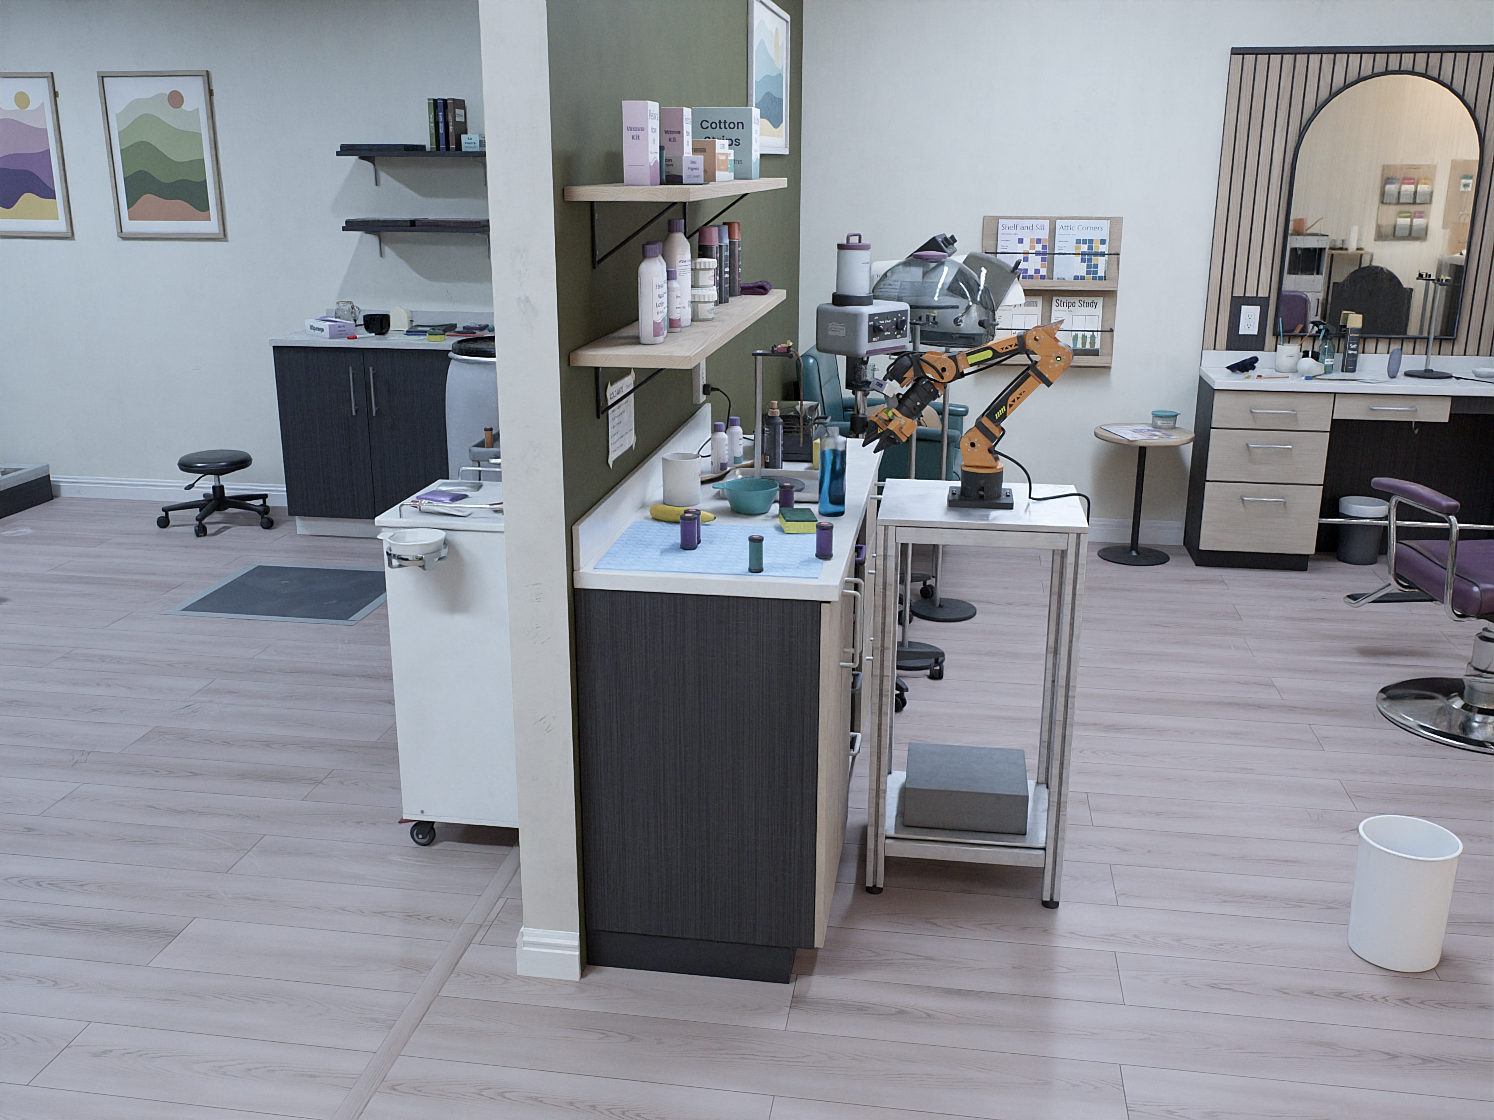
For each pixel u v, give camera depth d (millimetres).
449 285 6318
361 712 4238
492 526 3101
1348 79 5460
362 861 3339
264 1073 2565
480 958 2935
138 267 6539
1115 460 6052
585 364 2561
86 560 5834
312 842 3432
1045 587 5491
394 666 3250
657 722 2721
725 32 4001
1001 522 2904
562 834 2781
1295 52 5457
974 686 4457
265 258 6424
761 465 3562
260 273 6449
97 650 4767
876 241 5955
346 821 3541
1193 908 3137
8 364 6793
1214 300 5774
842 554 2769
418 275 6328
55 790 3711
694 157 2669
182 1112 2459
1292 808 3622
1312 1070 2579
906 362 3031
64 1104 2480
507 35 2359
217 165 6327
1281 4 5448
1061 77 5652
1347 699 4356
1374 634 4954
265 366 6576
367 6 6025
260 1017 2732
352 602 5283
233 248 6436
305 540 6146
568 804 2759
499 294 2488
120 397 6745
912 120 5793
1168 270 5795
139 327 6625
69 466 6897
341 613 5155
